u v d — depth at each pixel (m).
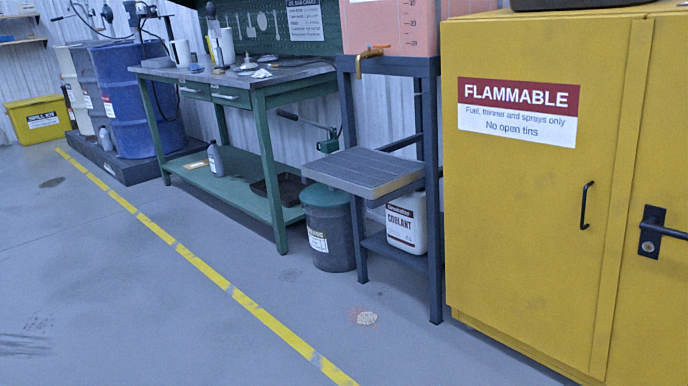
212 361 1.788
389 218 1.961
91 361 1.856
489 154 1.409
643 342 1.228
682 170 1.037
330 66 2.354
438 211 1.687
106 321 2.093
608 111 1.115
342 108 1.876
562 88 1.181
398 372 1.644
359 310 1.986
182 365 1.784
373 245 2.033
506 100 1.309
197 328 1.982
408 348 1.748
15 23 5.417
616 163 1.134
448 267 1.695
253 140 3.627
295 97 2.348
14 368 1.863
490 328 1.679
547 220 1.330
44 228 3.126
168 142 3.921
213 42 2.783
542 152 1.277
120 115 3.749
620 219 1.169
